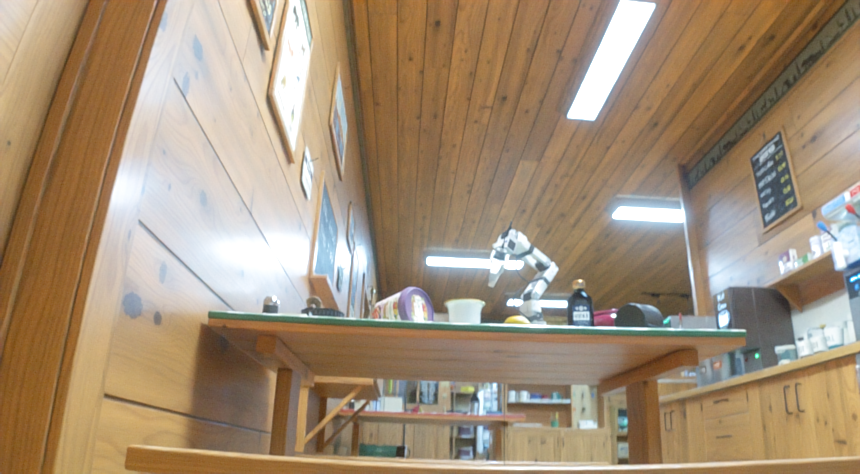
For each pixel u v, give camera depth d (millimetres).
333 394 2818
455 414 3554
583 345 1241
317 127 2554
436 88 4235
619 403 10009
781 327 3399
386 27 3629
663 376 1407
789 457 2546
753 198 3989
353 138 4089
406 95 4331
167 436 1019
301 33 2000
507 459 6117
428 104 4434
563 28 3566
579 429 6261
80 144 782
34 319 688
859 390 2060
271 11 1568
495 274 1450
